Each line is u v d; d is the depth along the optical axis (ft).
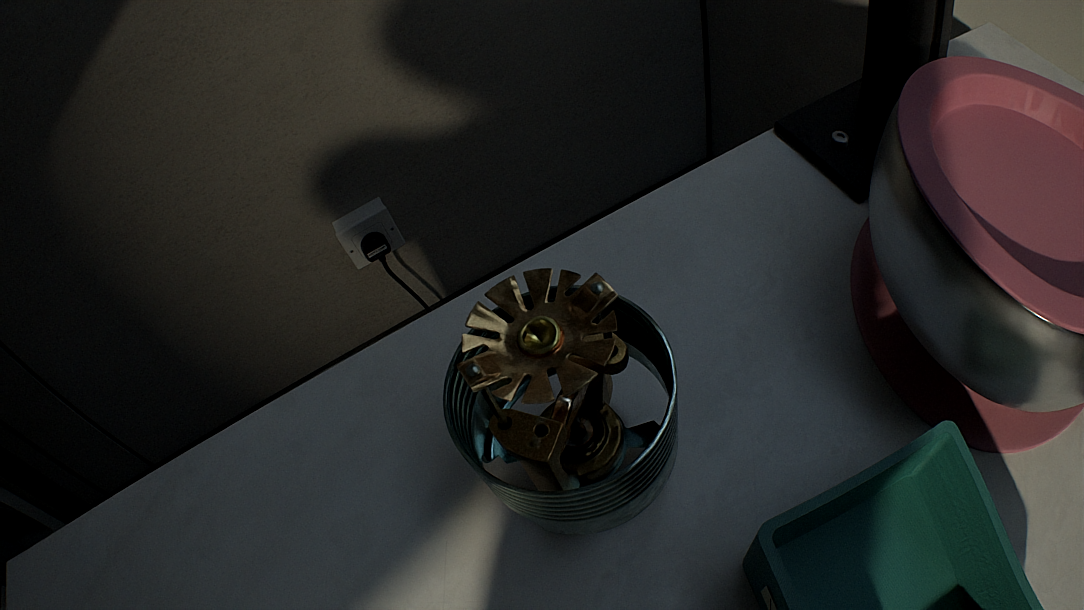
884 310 0.653
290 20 2.164
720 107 3.485
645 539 0.588
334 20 2.259
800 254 0.731
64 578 0.667
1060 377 0.387
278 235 2.861
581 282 0.776
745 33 2.845
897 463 0.453
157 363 2.984
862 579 0.499
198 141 2.317
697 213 0.799
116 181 2.206
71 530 0.715
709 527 0.580
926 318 0.498
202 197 2.508
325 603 0.609
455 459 0.679
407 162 2.936
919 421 0.579
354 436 0.721
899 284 0.528
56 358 2.563
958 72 0.536
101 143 2.047
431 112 2.801
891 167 0.518
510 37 2.699
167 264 2.633
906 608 0.465
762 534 0.450
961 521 0.446
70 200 2.112
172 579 0.650
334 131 2.629
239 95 2.278
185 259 2.671
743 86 3.143
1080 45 0.980
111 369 2.831
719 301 0.720
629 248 0.790
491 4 2.533
